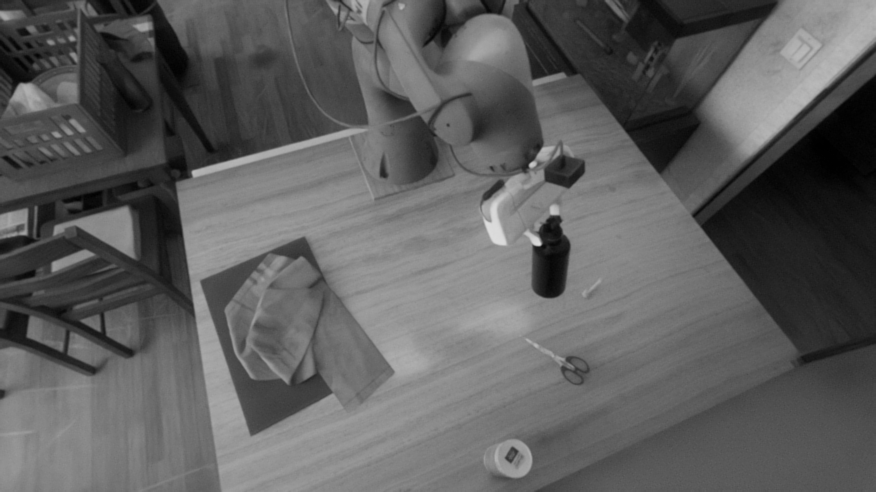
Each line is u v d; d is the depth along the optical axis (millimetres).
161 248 1649
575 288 1159
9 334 1464
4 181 1390
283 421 985
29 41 1467
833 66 1194
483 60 537
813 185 2419
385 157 1226
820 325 2030
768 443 525
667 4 1229
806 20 1230
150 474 1670
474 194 1294
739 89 1476
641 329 1110
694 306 1144
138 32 1738
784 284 2125
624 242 1230
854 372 715
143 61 1666
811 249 2223
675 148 1749
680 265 1200
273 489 921
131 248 1568
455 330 1096
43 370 1841
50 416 1757
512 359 1065
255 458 948
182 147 2086
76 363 1743
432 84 536
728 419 784
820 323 2035
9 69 1522
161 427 1749
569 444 978
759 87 1410
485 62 537
